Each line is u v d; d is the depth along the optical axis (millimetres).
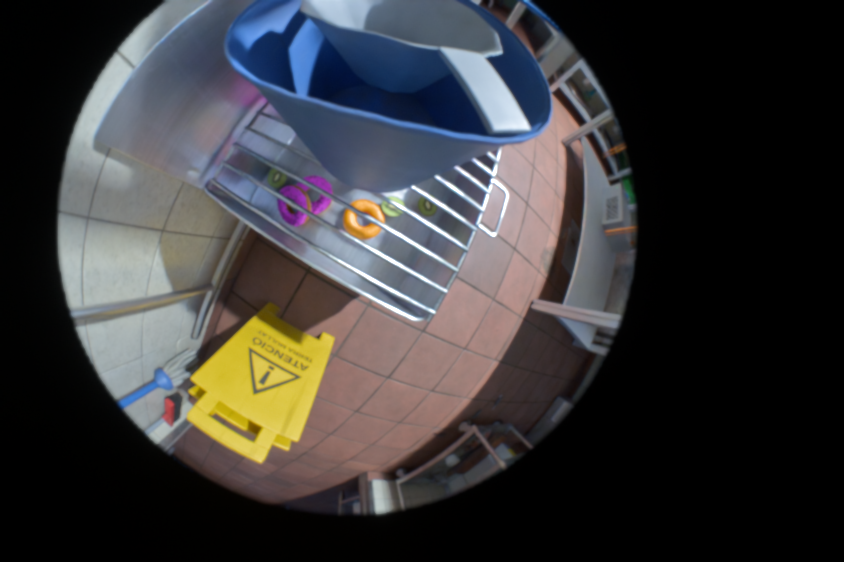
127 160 168
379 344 774
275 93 92
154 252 308
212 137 324
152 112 164
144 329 303
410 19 155
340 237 601
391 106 366
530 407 666
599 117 375
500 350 754
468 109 255
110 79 63
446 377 748
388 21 165
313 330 783
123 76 81
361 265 593
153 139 194
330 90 351
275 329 659
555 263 786
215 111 290
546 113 95
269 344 578
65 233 67
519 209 820
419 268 547
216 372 368
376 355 769
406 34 177
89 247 125
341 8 138
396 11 150
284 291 798
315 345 681
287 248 365
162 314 380
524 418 649
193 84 204
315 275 806
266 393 394
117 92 84
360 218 605
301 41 213
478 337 765
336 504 547
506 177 835
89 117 62
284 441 308
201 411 232
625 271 429
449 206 568
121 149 141
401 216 605
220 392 318
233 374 396
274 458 674
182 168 290
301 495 578
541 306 678
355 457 686
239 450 193
